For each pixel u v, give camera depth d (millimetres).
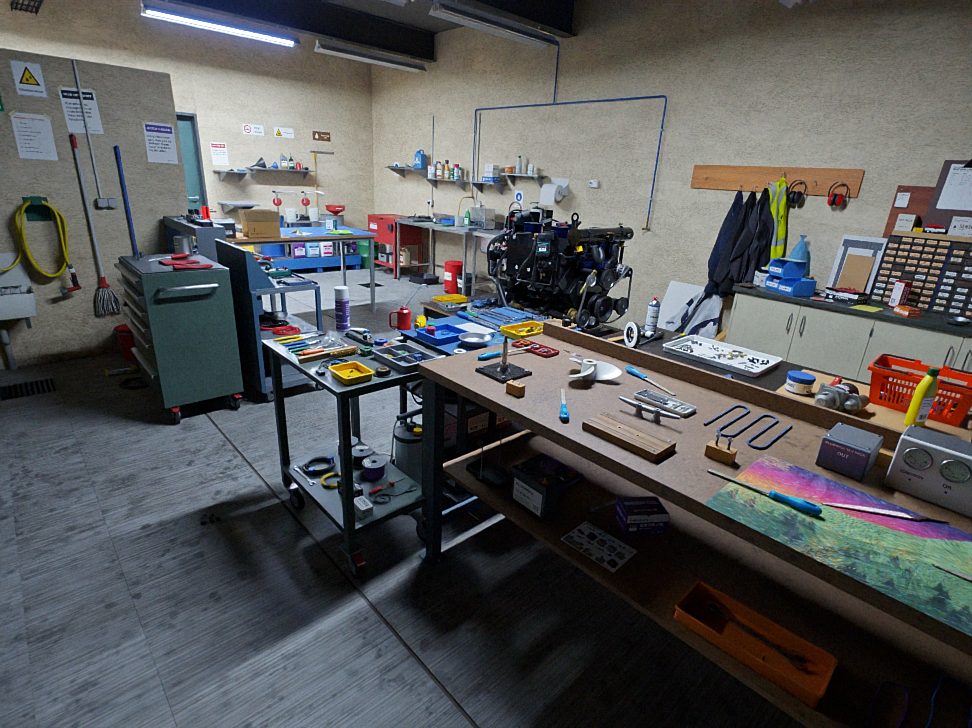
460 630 1900
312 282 3644
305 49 7691
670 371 1959
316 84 7937
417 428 2441
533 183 6426
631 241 5590
